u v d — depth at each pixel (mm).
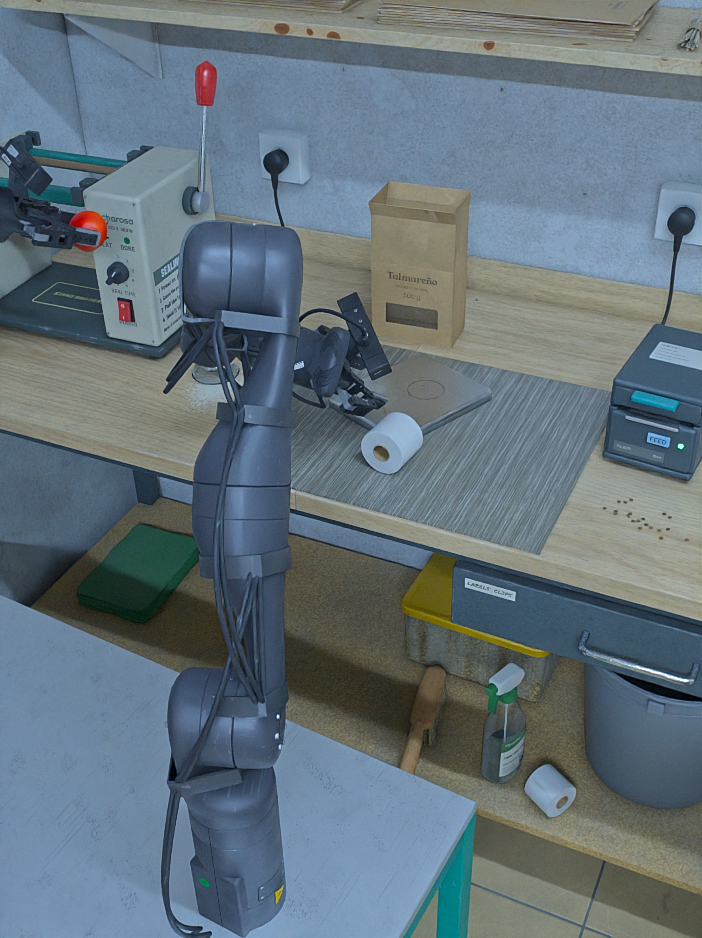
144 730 1407
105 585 2317
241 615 975
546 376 1724
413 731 1930
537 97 1754
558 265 1896
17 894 1218
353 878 1225
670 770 1793
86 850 1262
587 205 1815
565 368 1743
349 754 1368
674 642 1360
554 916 1952
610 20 1426
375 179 1959
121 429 1628
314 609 2300
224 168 2086
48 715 1432
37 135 1894
